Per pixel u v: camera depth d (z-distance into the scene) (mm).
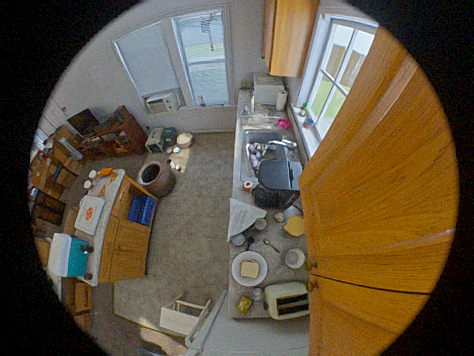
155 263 1574
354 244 207
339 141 250
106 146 2070
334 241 269
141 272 1347
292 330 531
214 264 1602
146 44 1058
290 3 457
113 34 748
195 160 2321
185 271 1551
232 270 790
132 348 934
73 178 2202
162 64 1375
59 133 1606
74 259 623
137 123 2127
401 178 117
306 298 575
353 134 213
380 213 152
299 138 1195
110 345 858
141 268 1371
